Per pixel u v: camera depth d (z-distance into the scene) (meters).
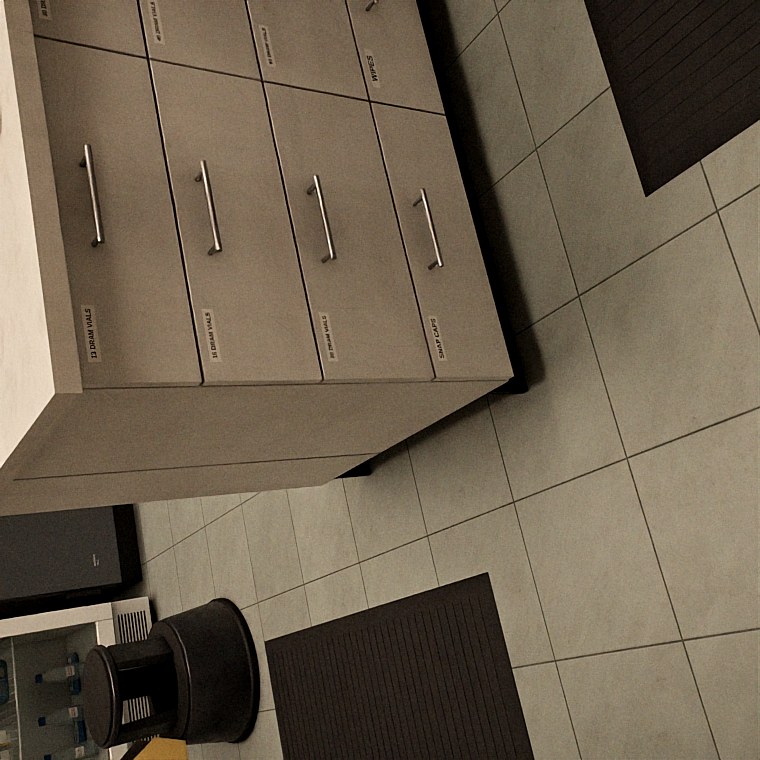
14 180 1.324
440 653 2.006
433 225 1.632
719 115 1.408
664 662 1.525
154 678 2.910
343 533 2.353
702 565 1.459
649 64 1.515
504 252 1.827
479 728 1.901
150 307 1.320
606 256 1.609
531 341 1.767
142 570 3.603
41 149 1.289
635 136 1.544
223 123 1.509
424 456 2.059
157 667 2.937
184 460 1.723
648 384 1.538
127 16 1.483
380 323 1.536
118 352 1.270
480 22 1.877
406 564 2.125
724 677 1.433
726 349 1.416
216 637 2.774
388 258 1.597
